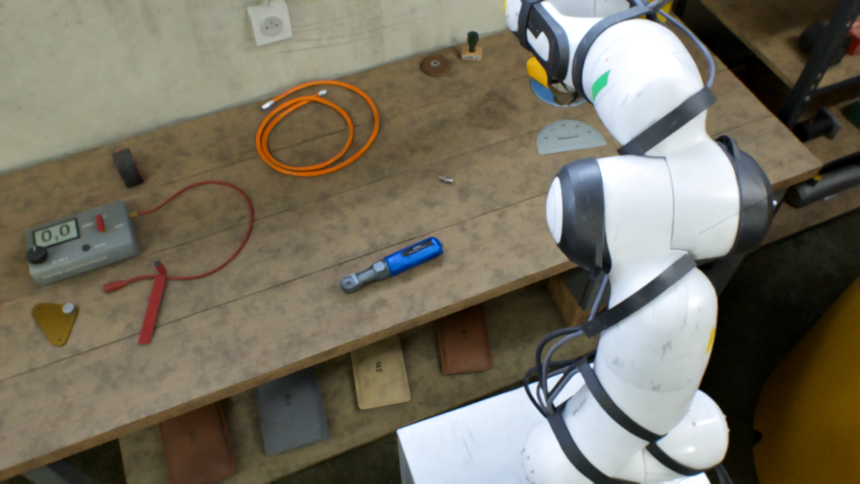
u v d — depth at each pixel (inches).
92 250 54.92
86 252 54.81
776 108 88.12
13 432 48.76
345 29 66.24
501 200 60.50
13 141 61.11
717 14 75.62
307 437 76.59
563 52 31.77
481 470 47.09
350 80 69.01
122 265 56.68
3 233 58.52
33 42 55.10
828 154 83.74
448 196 60.74
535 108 66.84
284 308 54.47
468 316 84.92
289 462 76.64
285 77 67.74
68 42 56.28
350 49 68.28
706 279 26.72
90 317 53.97
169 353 52.27
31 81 57.53
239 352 52.33
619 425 29.54
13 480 82.00
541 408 39.86
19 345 52.59
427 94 67.90
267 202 60.37
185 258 57.08
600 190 26.44
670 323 25.72
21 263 56.80
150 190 61.13
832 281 97.78
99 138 64.51
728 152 26.93
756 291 96.86
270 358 52.06
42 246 53.95
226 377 51.19
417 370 82.86
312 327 53.53
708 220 26.24
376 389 79.60
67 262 54.39
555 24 32.63
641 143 27.05
